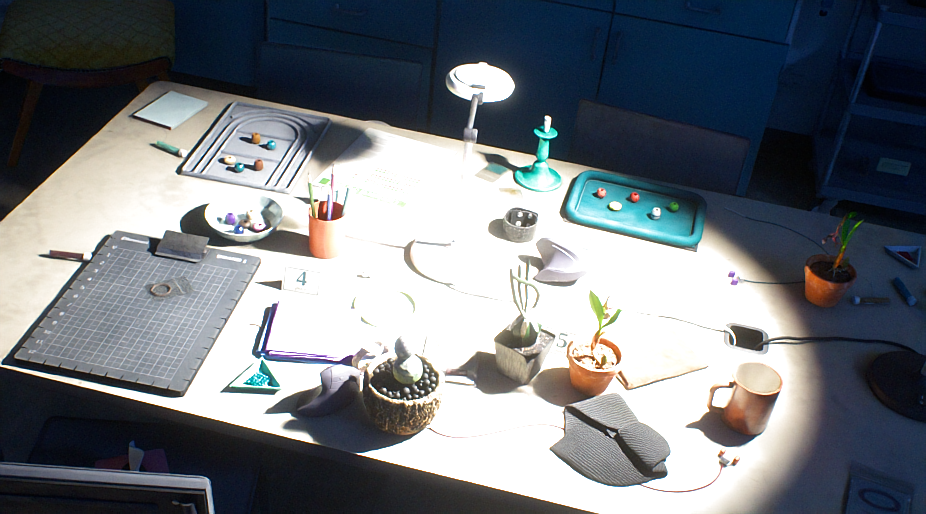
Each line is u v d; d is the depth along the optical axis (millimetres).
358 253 2083
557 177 2363
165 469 1793
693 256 2183
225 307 1894
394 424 1670
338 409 1726
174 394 1724
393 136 2453
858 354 1978
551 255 2074
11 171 3515
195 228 2098
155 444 2001
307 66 2615
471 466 1664
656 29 3393
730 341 3158
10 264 1955
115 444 1992
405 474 1663
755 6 3281
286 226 2132
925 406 1846
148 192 2182
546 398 1804
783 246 2244
